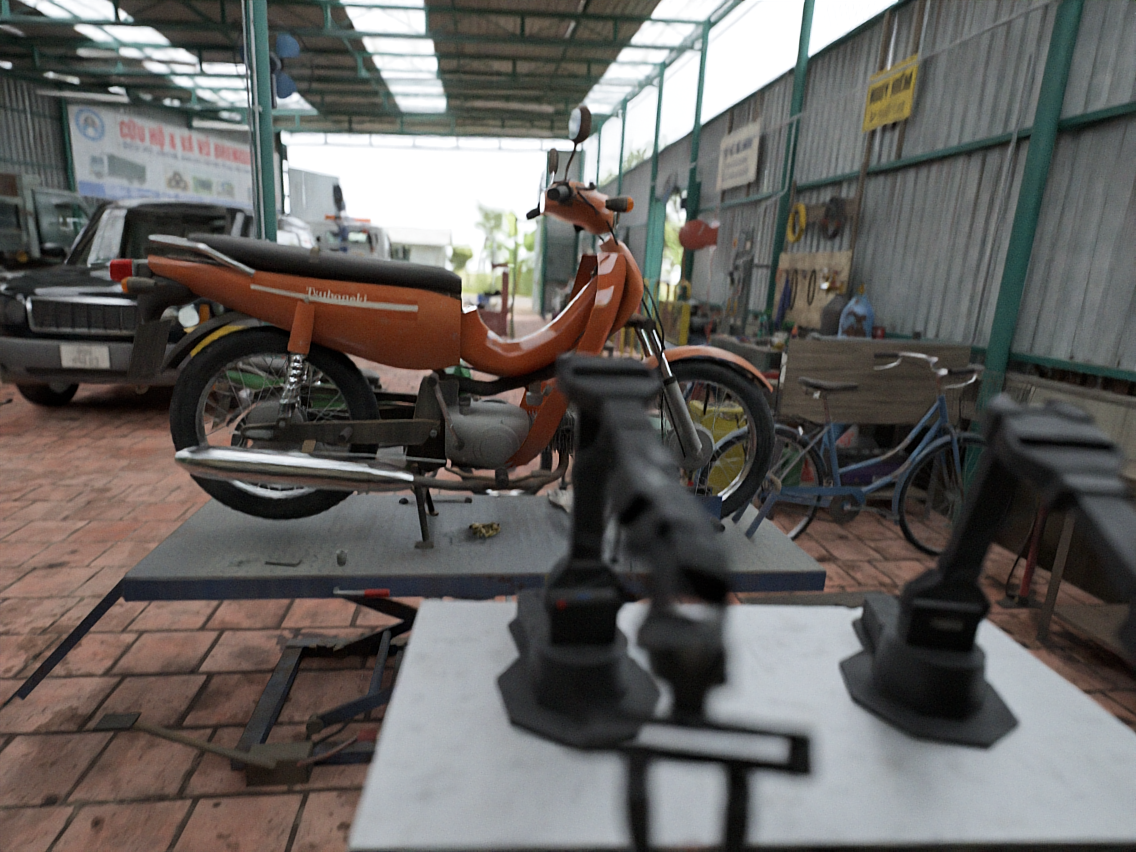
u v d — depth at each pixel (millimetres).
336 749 1733
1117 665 2560
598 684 802
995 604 3007
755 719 836
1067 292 3403
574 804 687
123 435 4936
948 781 748
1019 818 700
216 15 8917
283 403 1734
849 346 3657
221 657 2305
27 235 9201
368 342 1753
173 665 2245
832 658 981
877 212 5026
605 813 678
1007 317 3579
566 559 822
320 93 13396
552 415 1807
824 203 5197
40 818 1622
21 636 2364
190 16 8897
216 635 2435
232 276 1669
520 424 1852
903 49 4756
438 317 1750
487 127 17490
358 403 1865
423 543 1897
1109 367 3095
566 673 797
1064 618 2590
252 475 1679
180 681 2165
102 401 5971
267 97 3890
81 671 2188
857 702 877
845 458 4050
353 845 625
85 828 1601
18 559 2932
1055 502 611
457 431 1820
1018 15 3463
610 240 1818
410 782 705
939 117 4394
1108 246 3185
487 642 974
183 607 2612
